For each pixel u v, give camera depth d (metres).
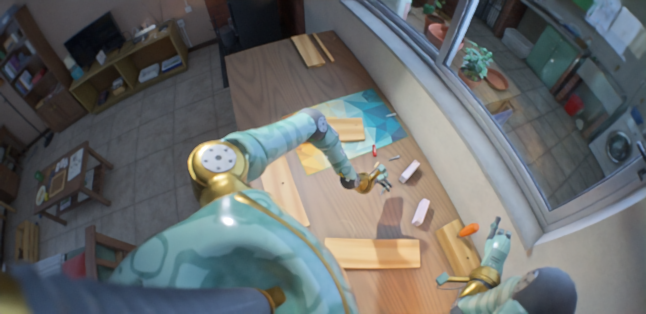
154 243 0.198
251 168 0.333
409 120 0.970
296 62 1.191
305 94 1.075
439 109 0.729
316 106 1.037
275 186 0.839
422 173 0.886
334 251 0.734
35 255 1.149
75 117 1.986
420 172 0.888
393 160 0.912
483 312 0.229
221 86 2.176
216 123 1.953
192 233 0.204
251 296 0.159
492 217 0.645
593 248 0.287
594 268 0.278
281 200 0.815
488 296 0.231
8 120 1.298
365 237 0.773
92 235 0.860
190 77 2.271
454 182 0.803
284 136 0.386
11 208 1.279
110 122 2.012
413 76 0.797
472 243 0.750
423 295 0.674
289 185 0.841
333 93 1.079
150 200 1.600
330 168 0.894
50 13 0.991
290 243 0.214
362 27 1.036
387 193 0.847
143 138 1.890
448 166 0.812
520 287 0.151
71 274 0.778
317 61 1.168
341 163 0.558
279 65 1.181
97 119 2.050
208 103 2.069
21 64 0.995
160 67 2.288
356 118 0.983
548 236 0.459
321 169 0.890
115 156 1.796
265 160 0.341
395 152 0.930
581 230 0.325
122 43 1.759
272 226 0.223
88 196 1.419
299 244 0.218
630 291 0.157
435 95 0.735
